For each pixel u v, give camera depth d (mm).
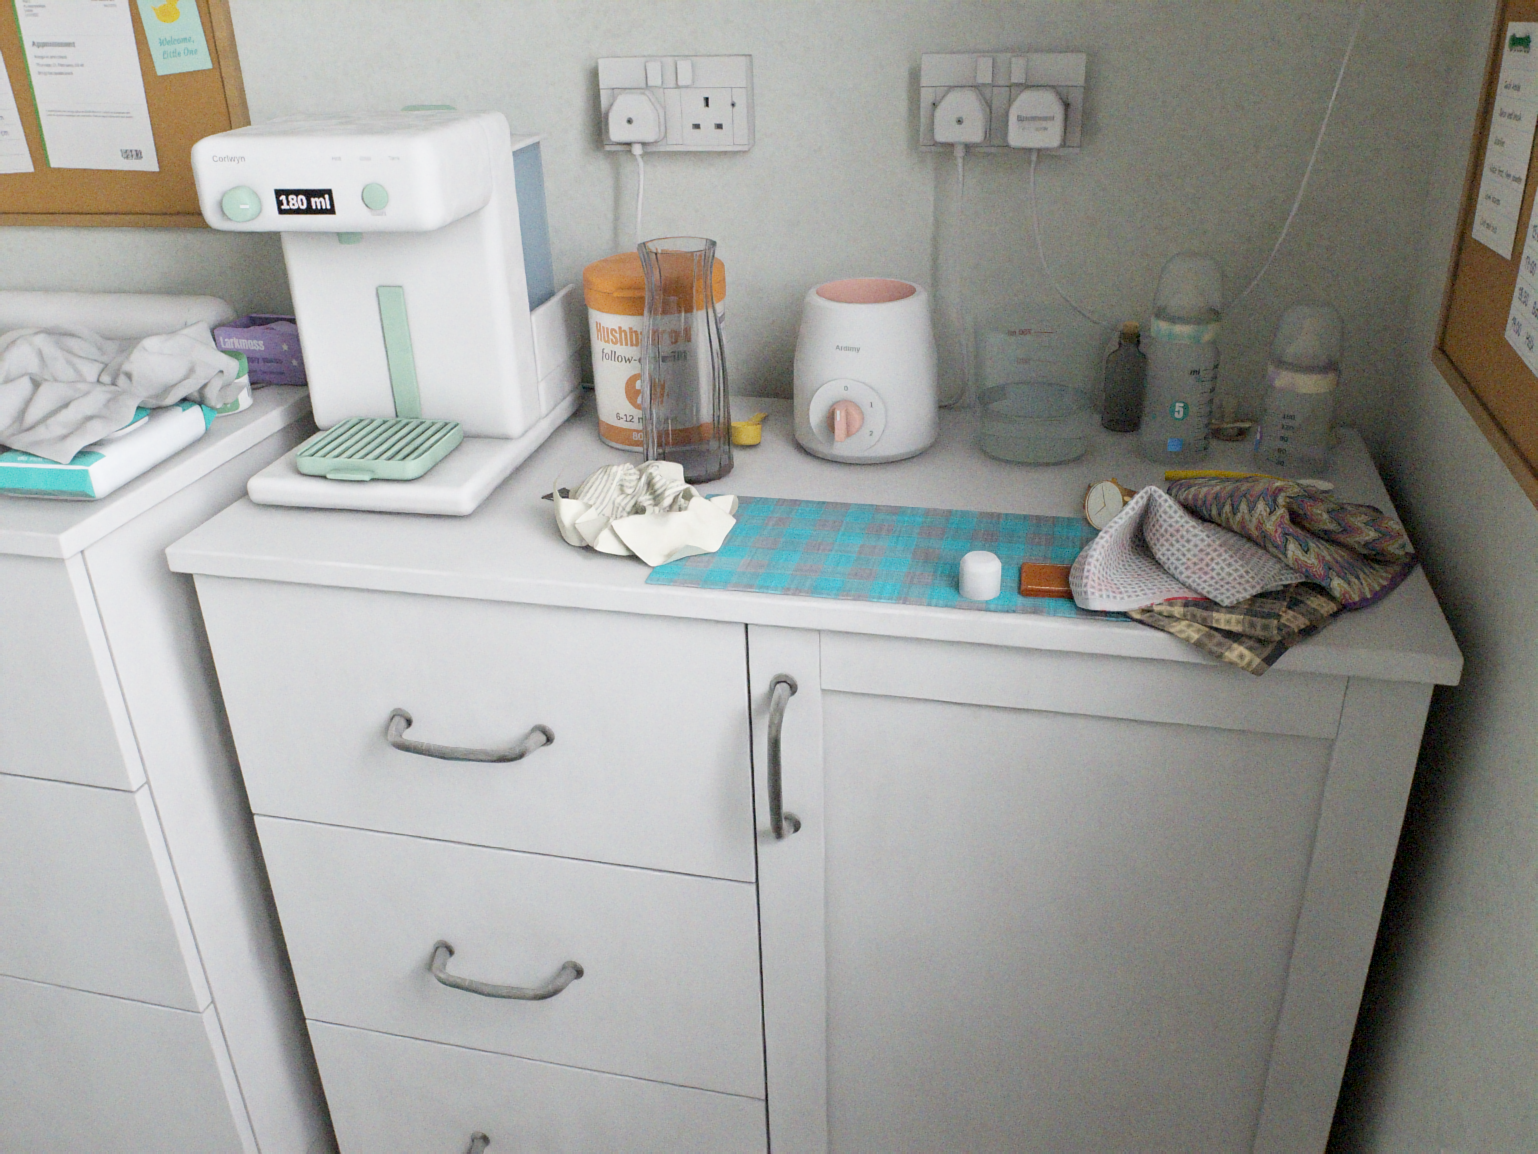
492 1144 1317
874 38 1203
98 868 1199
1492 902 838
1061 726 957
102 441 1100
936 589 948
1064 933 1039
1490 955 832
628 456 1218
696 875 1099
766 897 1086
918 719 984
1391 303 1196
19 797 1183
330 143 983
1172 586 898
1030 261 1258
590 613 1003
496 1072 1266
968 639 922
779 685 981
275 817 1188
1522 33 862
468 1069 1274
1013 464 1171
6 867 1232
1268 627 844
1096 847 996
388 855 1170
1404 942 1037
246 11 1334
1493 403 876
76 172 1448
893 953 1090
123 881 1199
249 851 1313
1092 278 1251
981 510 1080
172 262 1485
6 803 1191
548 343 1229
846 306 1126
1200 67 1148
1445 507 1023
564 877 1130
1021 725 965
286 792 1167
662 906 1118
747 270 1329
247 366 1278
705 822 1066
